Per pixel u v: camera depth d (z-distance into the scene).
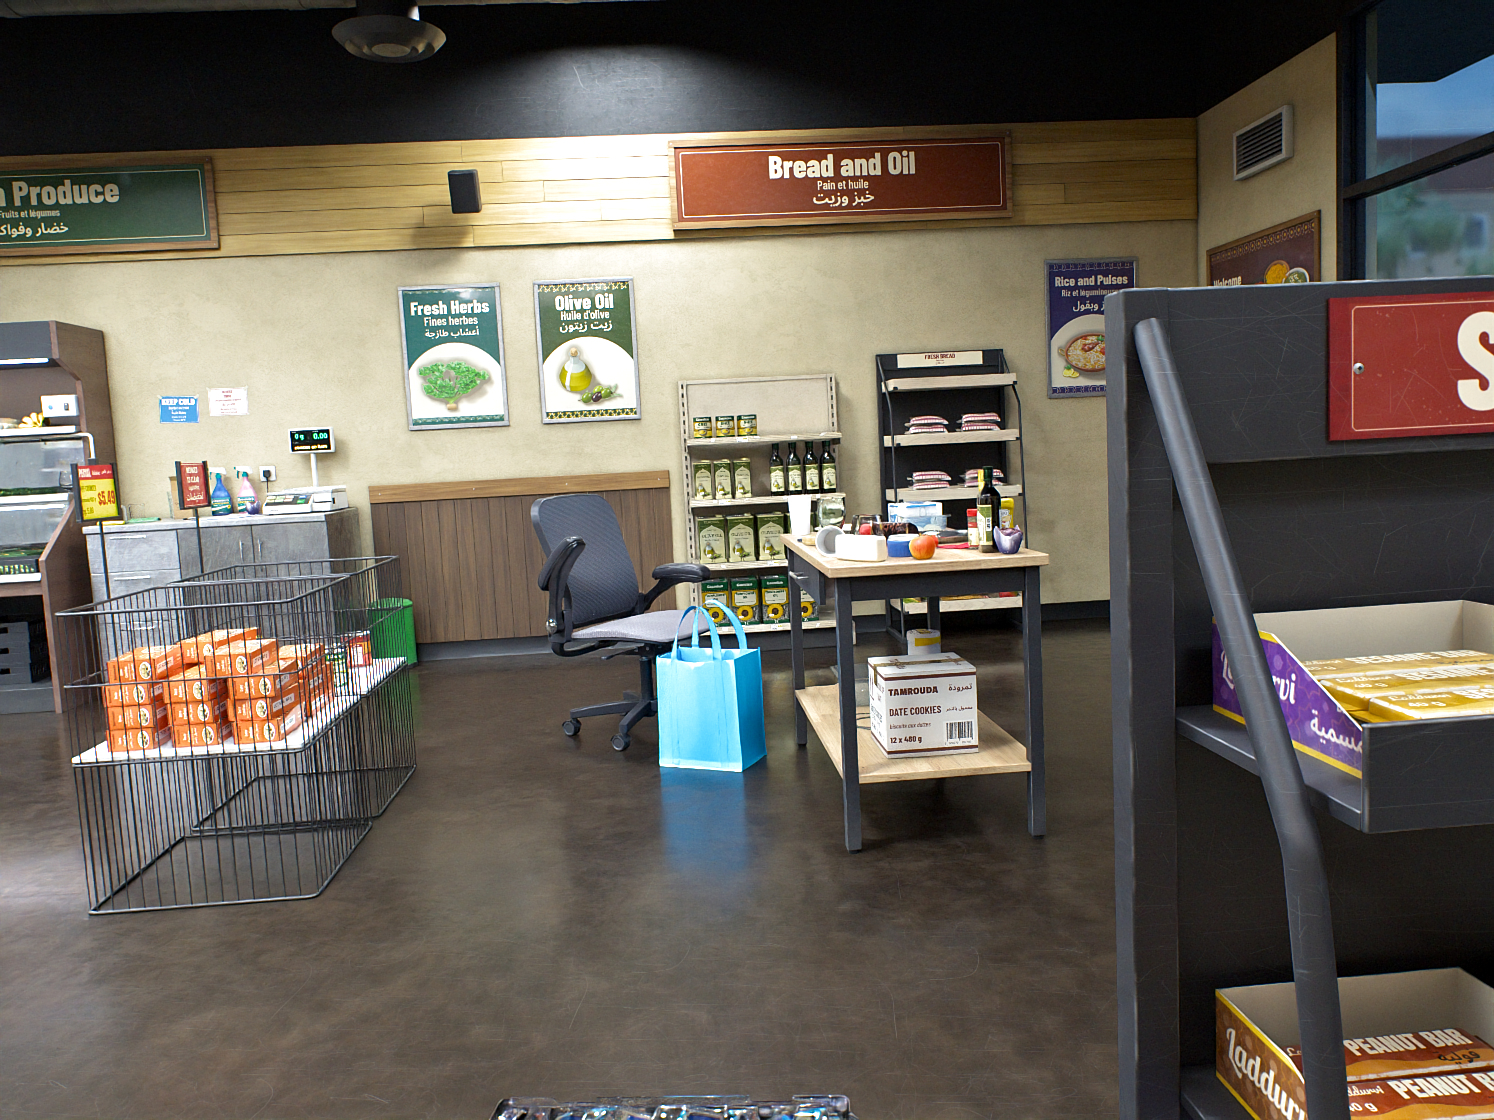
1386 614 0.591
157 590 5.687
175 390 6.192
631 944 2.578
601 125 6.233
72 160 6.024
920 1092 1.935
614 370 6.358
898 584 3.015
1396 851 0.621
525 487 6.370
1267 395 0.570
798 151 6.293
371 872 3.119
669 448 6.430
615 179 6.252
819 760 3.992
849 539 3.088
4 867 3.310
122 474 6.212
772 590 6.133
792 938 2.565
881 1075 1.993
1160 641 0.573
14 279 6.073
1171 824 0.583
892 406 6.492
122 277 6.115
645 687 4.511
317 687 3.295
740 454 6.402
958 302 6.477
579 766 4.075
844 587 2.994
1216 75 6.225
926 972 2.368
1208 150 6.364
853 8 6.277
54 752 4.692
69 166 6.000
